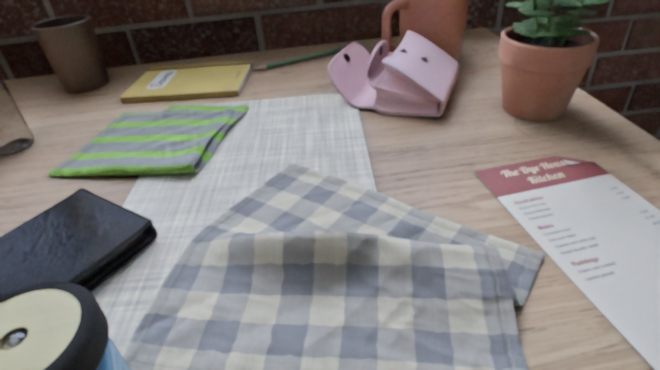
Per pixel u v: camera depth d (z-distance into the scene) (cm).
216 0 73.5
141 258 28.4
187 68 57.7
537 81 37.8
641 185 31.5
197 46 77.6
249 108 46.9
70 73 53.3
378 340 22.0
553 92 38.2
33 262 26.4
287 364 21.2
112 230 28.3
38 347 13.3
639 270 24.9
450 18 49.5
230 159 38.2
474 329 22.3
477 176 33.9
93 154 40.6
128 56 76.9
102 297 25.8
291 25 77.6
